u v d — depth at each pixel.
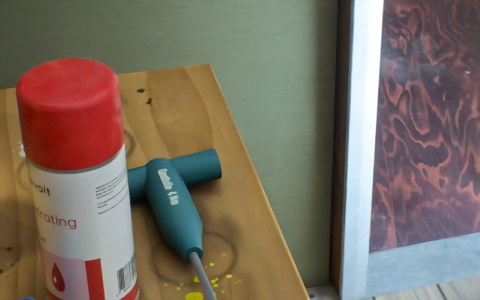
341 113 1.891
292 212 2.019
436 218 2.312
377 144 2.564
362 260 2.045
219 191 0.858
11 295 0.755
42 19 1.755
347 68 1.819
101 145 0.655
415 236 2.260
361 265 2.051
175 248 0.772
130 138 0.926
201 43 1.802
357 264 2.045
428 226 2.289
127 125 0.945
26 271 0.777
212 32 1.793
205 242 0.802
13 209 0.842
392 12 3.168
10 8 1.742
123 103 0.978
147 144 0.918
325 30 1.817
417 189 2.404
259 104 1.881
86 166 0.656
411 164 2.489
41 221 0.690
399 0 3.237
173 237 0.773
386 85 2.803
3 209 0.842
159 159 0.841
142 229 0.817
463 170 2.465
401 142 2.569
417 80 2.822
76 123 0.638
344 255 2.023
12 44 1.778
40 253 0.721
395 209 2.342
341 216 1.991
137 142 0.921
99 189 0.670
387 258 2.192
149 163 0.840
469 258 2.187
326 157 1.961
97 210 0.677
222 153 0.904
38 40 1.776
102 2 1.744
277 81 1.860
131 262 0.725
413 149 2.543
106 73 0.663
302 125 1.915
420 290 2.115
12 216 0.834
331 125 1.924
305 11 1.793
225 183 0.867
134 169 0.839
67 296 0.714
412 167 2.479
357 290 2.082
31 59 1.794
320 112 1.906
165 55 1.807
